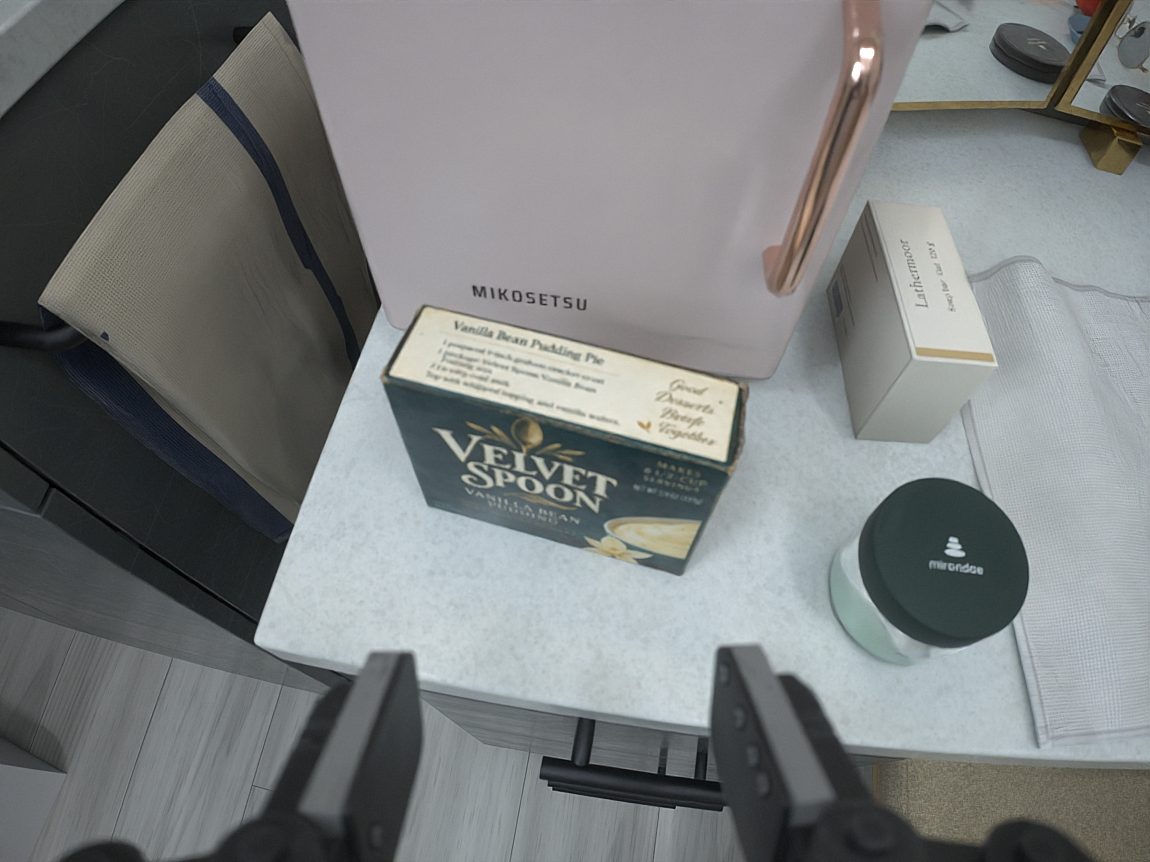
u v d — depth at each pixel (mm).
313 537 265
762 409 300
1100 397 287
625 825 860
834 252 354
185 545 438
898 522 219
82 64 279
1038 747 225
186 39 349
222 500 449
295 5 171
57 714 898
